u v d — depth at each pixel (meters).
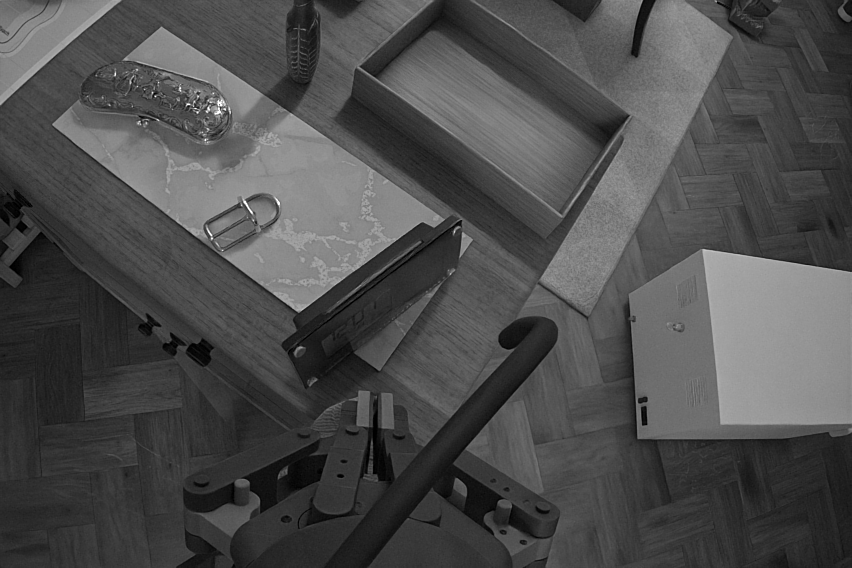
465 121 0.586
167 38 0.550
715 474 1.477
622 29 1.906
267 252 0.504
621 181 1.694
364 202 0.537
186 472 1.225
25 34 0.521
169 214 0.496
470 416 0.078
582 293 1.551
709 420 1.164
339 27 0.598
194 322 0.476
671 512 1.420
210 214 0.503
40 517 1.123
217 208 0.506
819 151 1.957
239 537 0.158
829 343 1.251
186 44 0.552
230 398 1.294
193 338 0.771
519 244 0.560
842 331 1.271
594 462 1.421
